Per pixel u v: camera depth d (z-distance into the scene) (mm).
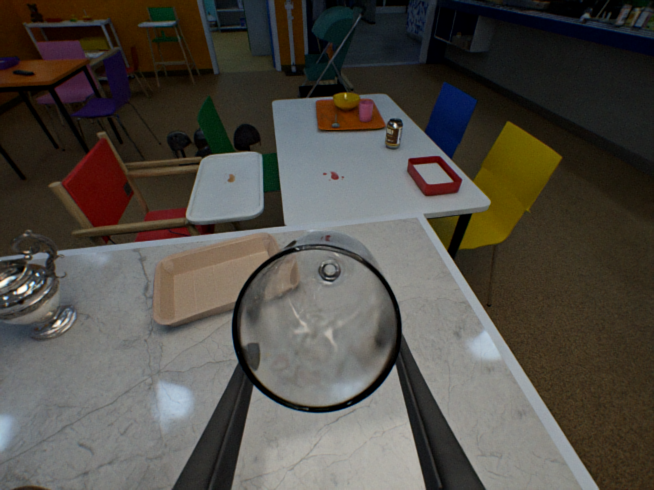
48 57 2808
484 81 4430
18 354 516
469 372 490
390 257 681
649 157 2558
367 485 384
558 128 3302
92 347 524
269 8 4598
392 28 8334
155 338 537
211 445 82
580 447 1136
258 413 446
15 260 494
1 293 454
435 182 1066
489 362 502
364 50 6268
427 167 1144
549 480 387
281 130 1470
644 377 1325
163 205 2283
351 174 1162
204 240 727
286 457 407
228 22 8224
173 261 631
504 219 1333
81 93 2856
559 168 2665
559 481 387
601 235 2012
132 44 4548
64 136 3204
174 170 1193
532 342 1449
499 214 1365
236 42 6959
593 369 1352
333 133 1442
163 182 2523
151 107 3839
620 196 2344
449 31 5068
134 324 558
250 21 5576
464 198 1041
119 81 2448
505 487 382
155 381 481
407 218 785
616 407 1237
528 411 447
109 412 448
